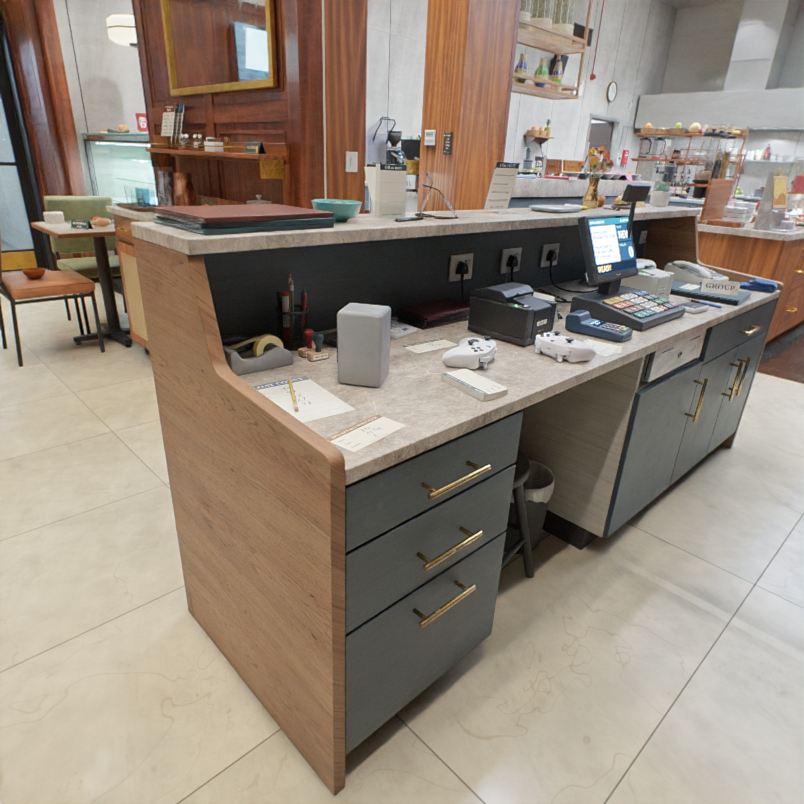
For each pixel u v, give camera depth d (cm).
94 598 164.6
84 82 482.0
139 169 533.3
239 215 108.9
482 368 132.8
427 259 175.4
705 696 143.2
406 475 98.6
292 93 246.4
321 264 148.2
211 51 282.0
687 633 162.5
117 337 374.3
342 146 267.9
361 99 266.8
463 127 435.2
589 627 162.9
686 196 773.7
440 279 182.5
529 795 118.7
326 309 154.2
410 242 168.0
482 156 460.5
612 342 157.7
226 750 124.7
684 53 1117.9
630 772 124.2
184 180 315.2
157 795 115.4
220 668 144.3
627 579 182.8
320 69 245.5
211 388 109.1
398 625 112.9
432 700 138.6
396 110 717.1
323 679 105.6
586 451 183.7
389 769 122.4
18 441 248.5
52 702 133.5
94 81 486.7
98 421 269.9
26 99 507.1
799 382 367.0
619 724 134.8
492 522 126.6
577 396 180.9
